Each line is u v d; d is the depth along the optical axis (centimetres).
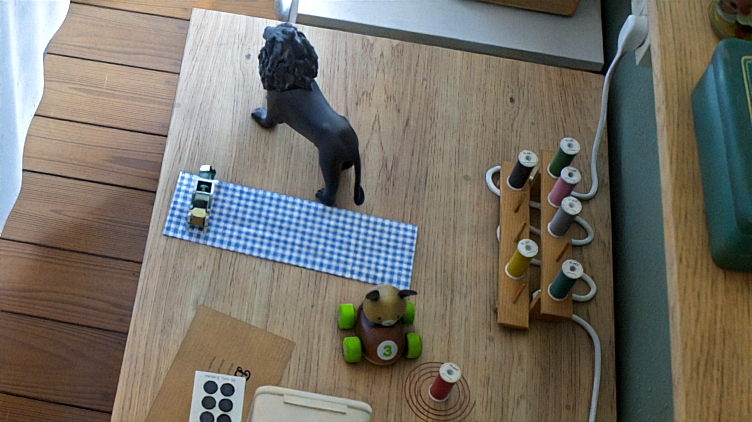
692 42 110.3
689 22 111.6
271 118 167.0
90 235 247.9
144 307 155.8
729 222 95.2
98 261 244.6
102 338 235.5
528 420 146.8
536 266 158.4
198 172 163.6
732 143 96.1
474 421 146.9
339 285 157.2
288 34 159.0
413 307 152.0
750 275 97.0
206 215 158.0
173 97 266.3
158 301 156.2
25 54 151.0
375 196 164.4
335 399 117.1
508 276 155.3
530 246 151.2
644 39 151.4
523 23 180.7
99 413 227.3
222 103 172.9
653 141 156.3
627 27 152.4
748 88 98.8
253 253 159.7
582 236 160.7
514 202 161.4
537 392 148.8
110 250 246.0
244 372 150.5
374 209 163.3
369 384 149.7
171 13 279.1
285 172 166.6
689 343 93.8
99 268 243.8
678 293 96.3
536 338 152.8
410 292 144.7
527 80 174.9
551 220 155.1
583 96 173.3
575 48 178.1
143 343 153.1
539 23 180.7
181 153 168.4
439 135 169.7
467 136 169.6
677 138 104.5
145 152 258.6
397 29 180.3
